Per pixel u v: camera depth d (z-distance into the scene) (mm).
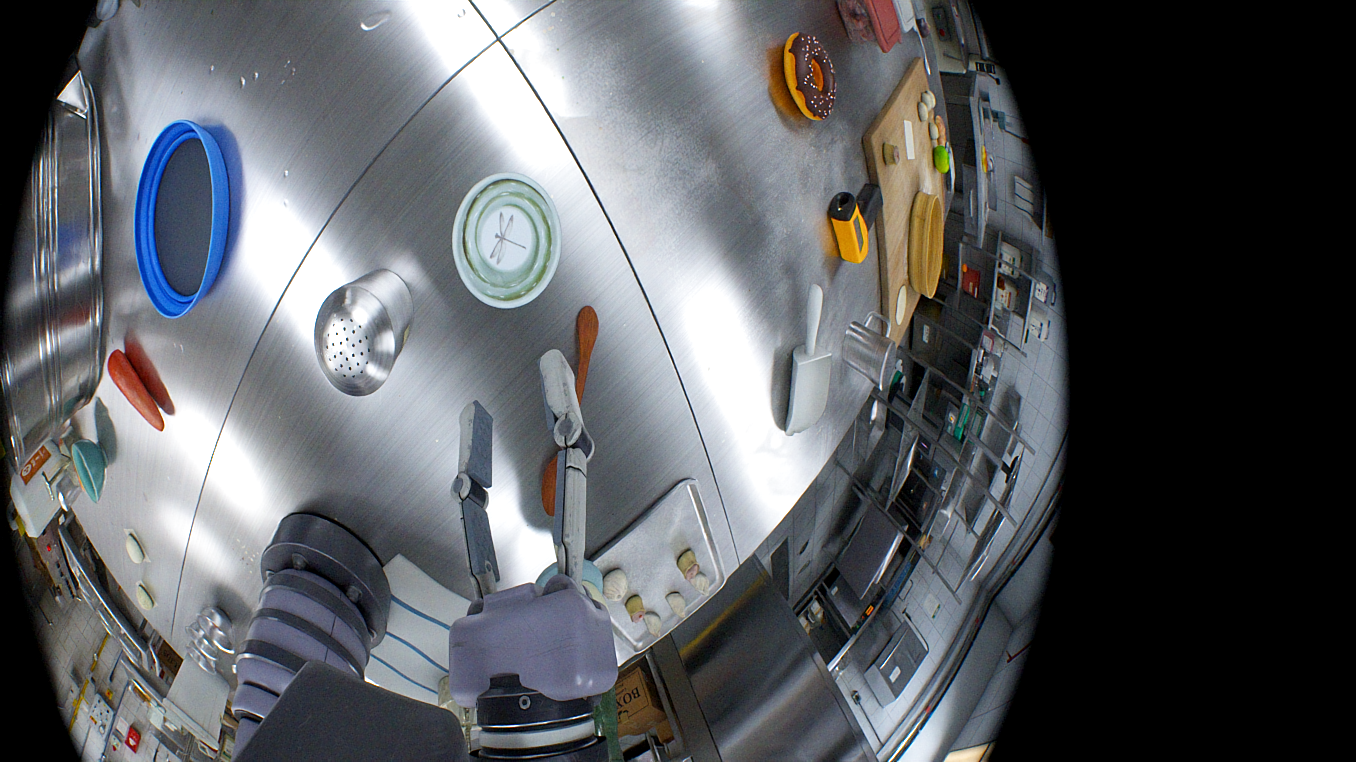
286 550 306
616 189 281
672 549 469
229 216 213
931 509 1657
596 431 369
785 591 2511
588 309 313
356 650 299
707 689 1236
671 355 353
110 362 172
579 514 113
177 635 423
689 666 1384
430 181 254
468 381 325
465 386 326
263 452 308
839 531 2454
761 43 227
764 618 1249
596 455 381
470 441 156
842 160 288
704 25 222
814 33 213
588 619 85
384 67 207
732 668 1215
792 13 205
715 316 344
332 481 337
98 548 277
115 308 179
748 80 247
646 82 245
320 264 258
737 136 271
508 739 69
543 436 360
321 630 264
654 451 395
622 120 258
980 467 1030
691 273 322
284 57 174
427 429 335
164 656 1154
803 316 369
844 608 2411
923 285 321
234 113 176
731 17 216
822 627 2909
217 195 182
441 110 233
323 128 214
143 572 334
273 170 214
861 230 287
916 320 1508
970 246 672
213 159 168
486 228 270
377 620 365
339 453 327
